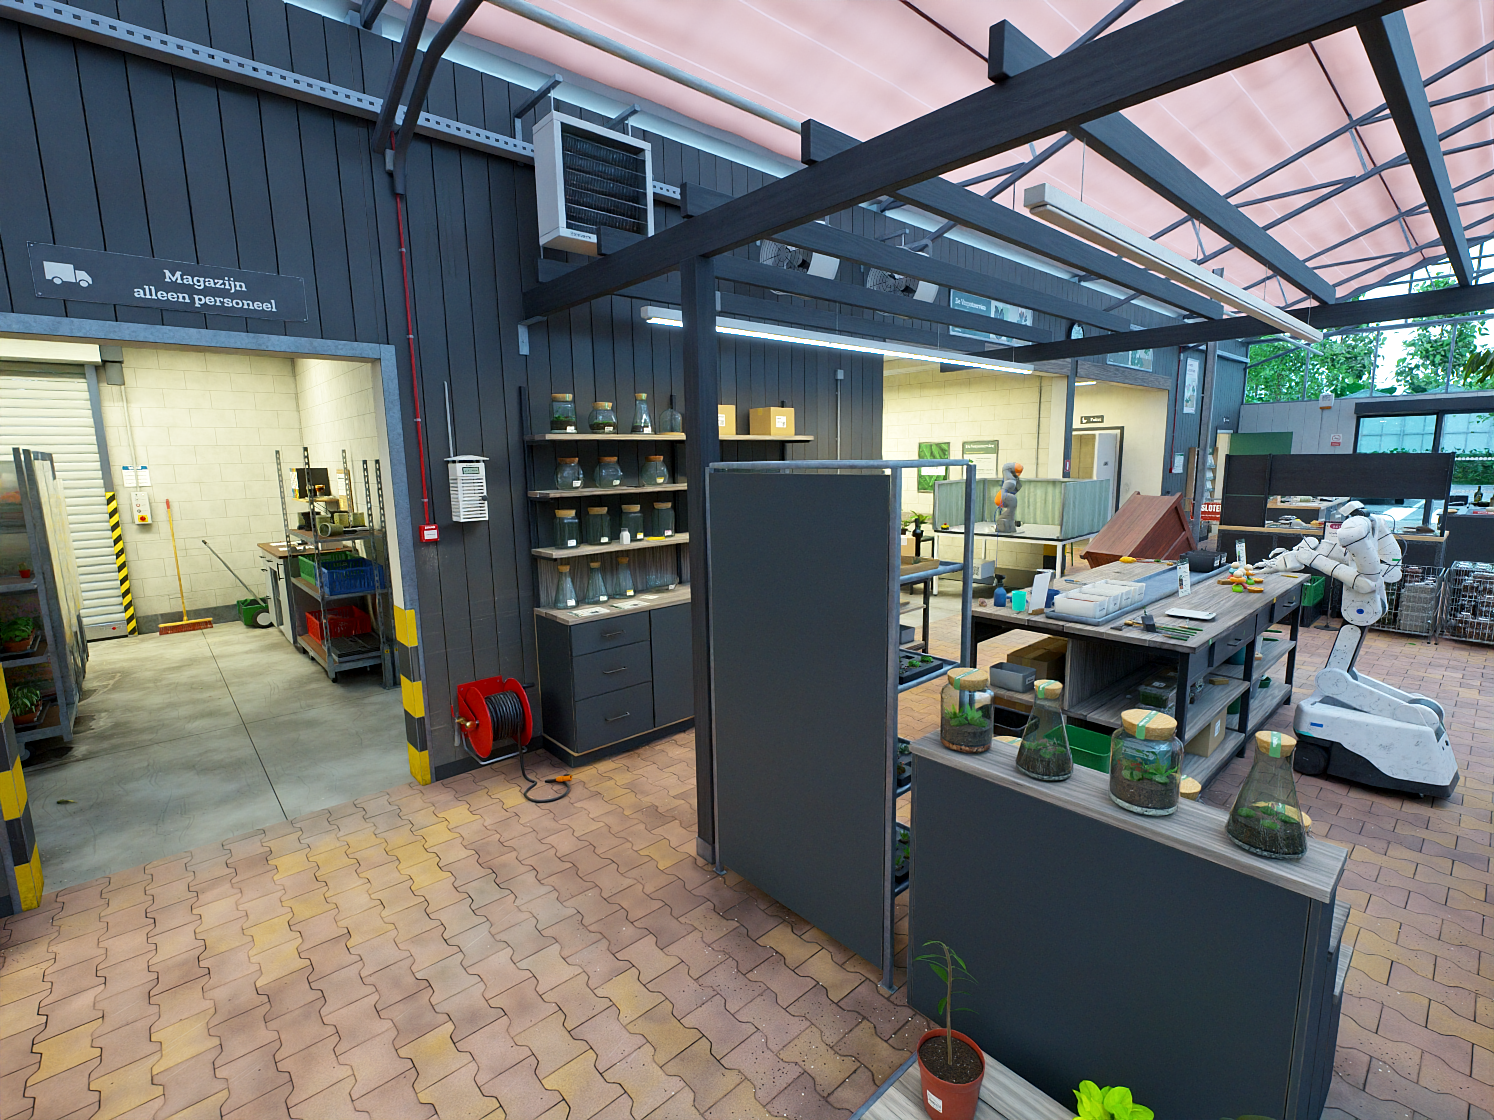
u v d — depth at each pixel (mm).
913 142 1911
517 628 4077
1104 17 4435
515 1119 1871
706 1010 2227
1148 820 1642
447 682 3834
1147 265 2483
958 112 1804
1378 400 12349
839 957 2450
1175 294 4395
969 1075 1734
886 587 2101
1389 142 7217
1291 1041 1449
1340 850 1506
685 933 2588
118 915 2754
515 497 3985
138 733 4629
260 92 3021
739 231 2466
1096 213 2073
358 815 3499
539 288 3638
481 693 3964
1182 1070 1620
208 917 2731
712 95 3169
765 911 2704
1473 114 7081
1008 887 1909
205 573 7664
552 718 4110
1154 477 11348
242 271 3040
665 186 4312
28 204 2597
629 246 2982
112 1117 1899
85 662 5715
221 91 2934
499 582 3974
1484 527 8498
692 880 2911
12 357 6295
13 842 2743
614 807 3531
